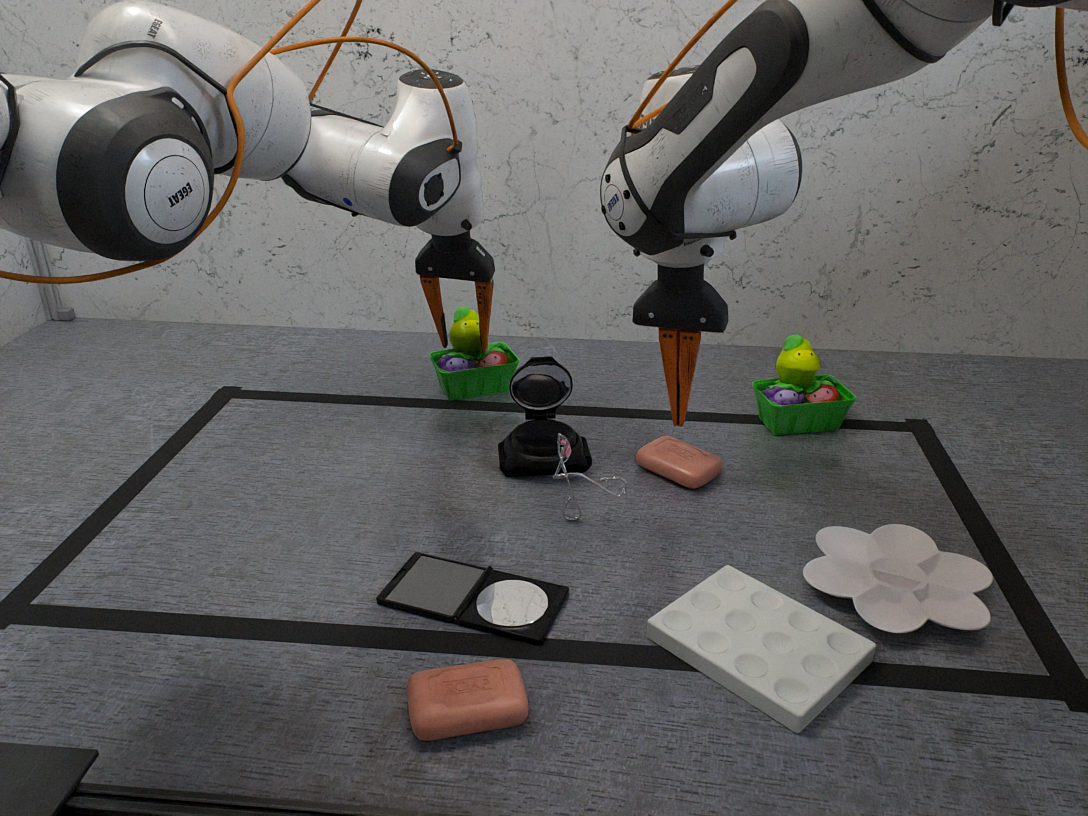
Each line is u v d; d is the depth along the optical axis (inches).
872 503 39.18
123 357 53.45
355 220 54.50
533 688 29.07
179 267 57.10
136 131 21.72
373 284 56.23
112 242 22.24
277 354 53.96
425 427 45.48
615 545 36.25
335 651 30.62
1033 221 50.46
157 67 24.38
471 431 45.10
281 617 32.21
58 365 52.34
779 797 25.34
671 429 45.37
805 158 50.20
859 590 33.52
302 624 31.86
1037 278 51.83
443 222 40.94
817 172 50.47
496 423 45.90
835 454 43.10
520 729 27.52
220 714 28.06
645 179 28.15
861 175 50.30
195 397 48.55
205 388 49.59
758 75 23.65
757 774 26.04
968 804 25.19
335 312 57.36
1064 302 52.29
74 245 23.20
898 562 34.31
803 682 28.36
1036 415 46.93
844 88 23.70
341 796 25.31
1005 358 53.73
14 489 40.03
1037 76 47.22
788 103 24.08
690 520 37.91
